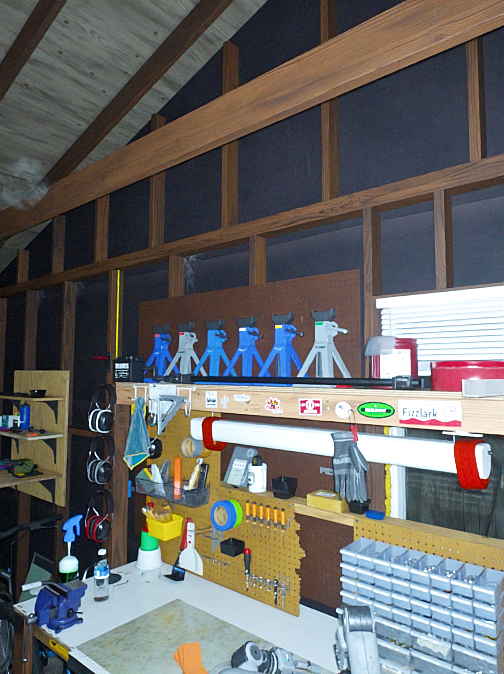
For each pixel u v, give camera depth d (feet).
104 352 10.648
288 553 6.282
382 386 5.046
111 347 10.019
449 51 5.976
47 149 10.461
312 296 6.737
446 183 5.618
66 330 11.380
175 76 9.319
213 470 7.237
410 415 4.576
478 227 5.631
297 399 5.445
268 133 7.862
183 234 9.116
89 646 5.454
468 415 4.236
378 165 6.526
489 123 5.617
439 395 4.408
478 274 5.601
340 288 6.449
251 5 8.217
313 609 6.784
